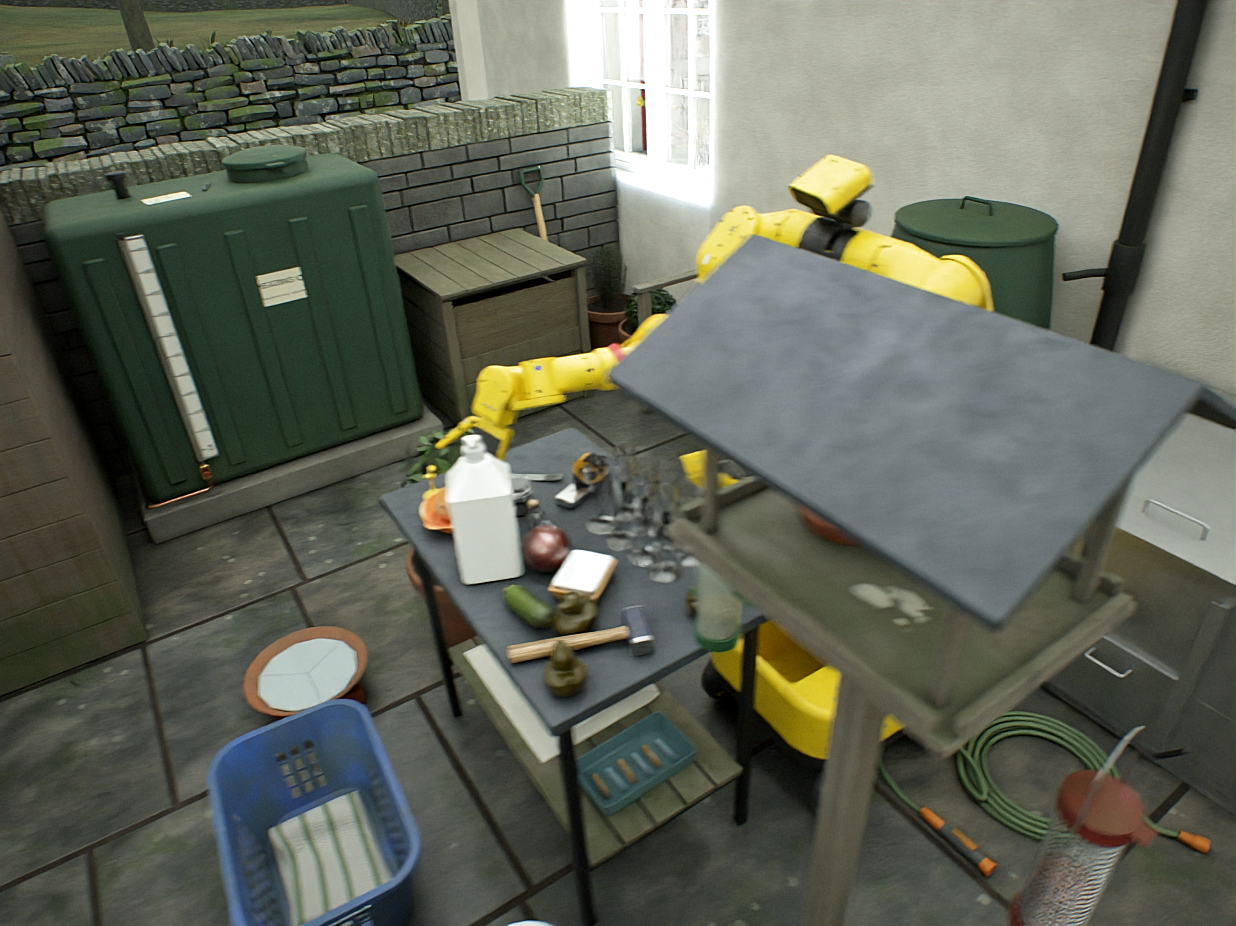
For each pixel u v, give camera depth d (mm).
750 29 3207
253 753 1972
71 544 2385
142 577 2945
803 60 3036
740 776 1892
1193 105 2013
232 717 2359
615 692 1396
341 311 3202
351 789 2125
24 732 2334
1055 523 566
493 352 3620
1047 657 764
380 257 3198
